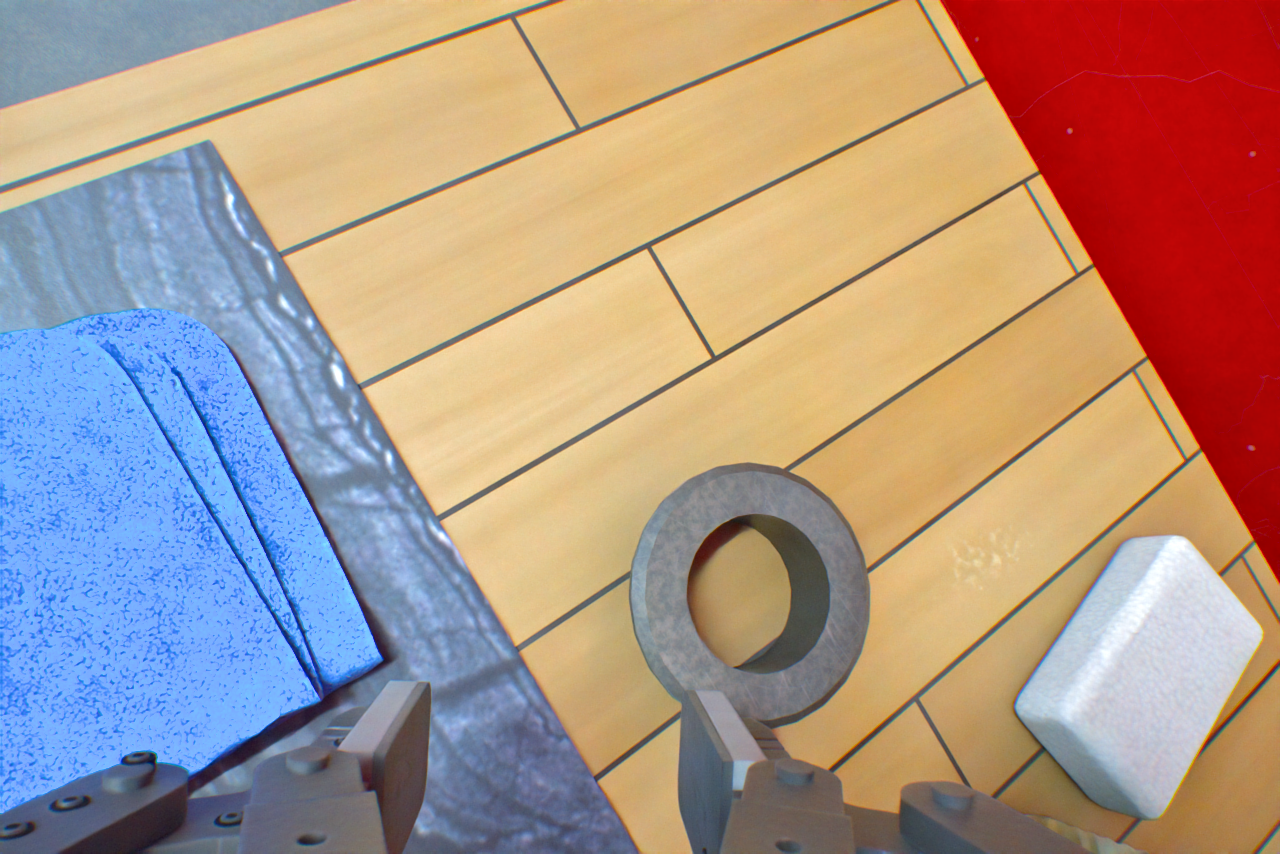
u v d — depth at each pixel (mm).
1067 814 265
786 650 232
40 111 205
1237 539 310
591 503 232
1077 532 286
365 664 199
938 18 307
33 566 180
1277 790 295
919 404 274
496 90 245
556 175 246
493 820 209
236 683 187
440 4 244
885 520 262
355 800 78
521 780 213
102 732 179
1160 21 371
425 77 239
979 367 285
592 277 244
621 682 226
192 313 207
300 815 75
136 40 292
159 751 179
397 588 211
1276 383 408
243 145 219
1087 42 402
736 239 263
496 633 217
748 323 259
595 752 221
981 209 298
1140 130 402
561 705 220
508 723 214
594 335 241
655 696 229
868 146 286
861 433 265
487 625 217
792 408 258
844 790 242
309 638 198
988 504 276
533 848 211
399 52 237
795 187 273
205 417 200
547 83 251
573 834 215
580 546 229
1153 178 408
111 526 186
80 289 200
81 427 188
